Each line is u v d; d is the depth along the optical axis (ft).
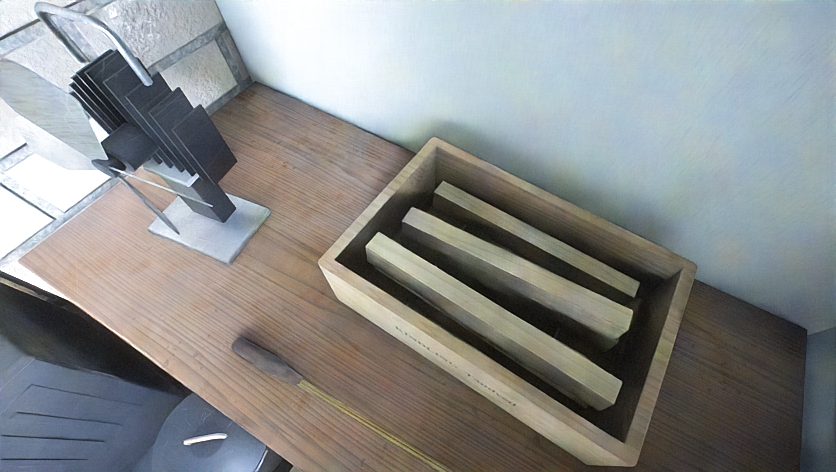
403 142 1.521
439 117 1.309
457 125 1.294
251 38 1.504
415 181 1.179
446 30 1.037
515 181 1.119
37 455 2.317
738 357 1.119
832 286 1.038
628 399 0.873
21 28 1.014
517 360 0.918
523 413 0.925
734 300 1.214
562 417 0.793
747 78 0.773
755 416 1.037
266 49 1.509
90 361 2.615
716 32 0.741
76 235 1.254
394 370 1.066
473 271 1.050
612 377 0.835
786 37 0.694
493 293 1.079
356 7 1.131
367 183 1.408
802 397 1.067
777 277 1.107
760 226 1.010
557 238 1.192
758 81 0.767
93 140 0.839
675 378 1.082
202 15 1.408
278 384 1.037
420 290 0.974
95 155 0.880
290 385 1.037
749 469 0.971
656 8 0.760
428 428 0.994
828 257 0.980
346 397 1.026
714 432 1.012
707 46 0.766
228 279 1.191
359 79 1.367
